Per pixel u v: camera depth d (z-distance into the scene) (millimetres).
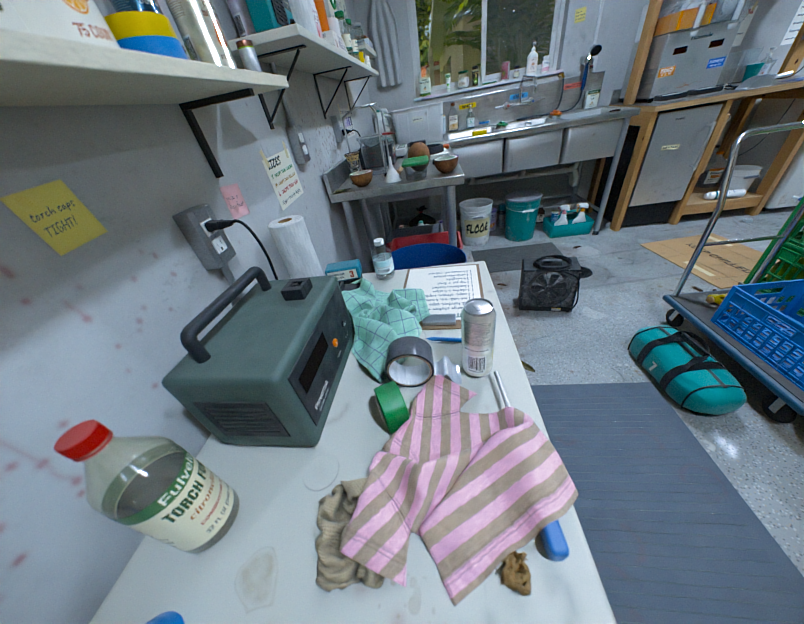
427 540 348
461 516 358
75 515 372
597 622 282
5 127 337
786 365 1064
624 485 988
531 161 2204
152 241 500
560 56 2293
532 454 385
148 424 470
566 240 2504
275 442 471
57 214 377
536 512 338
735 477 961
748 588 760
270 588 343
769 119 2231
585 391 1299
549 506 338
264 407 401
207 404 413
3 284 326
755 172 2201
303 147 1046
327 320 522
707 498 924
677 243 2170
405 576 328
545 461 393
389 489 405
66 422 370
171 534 337
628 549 857
